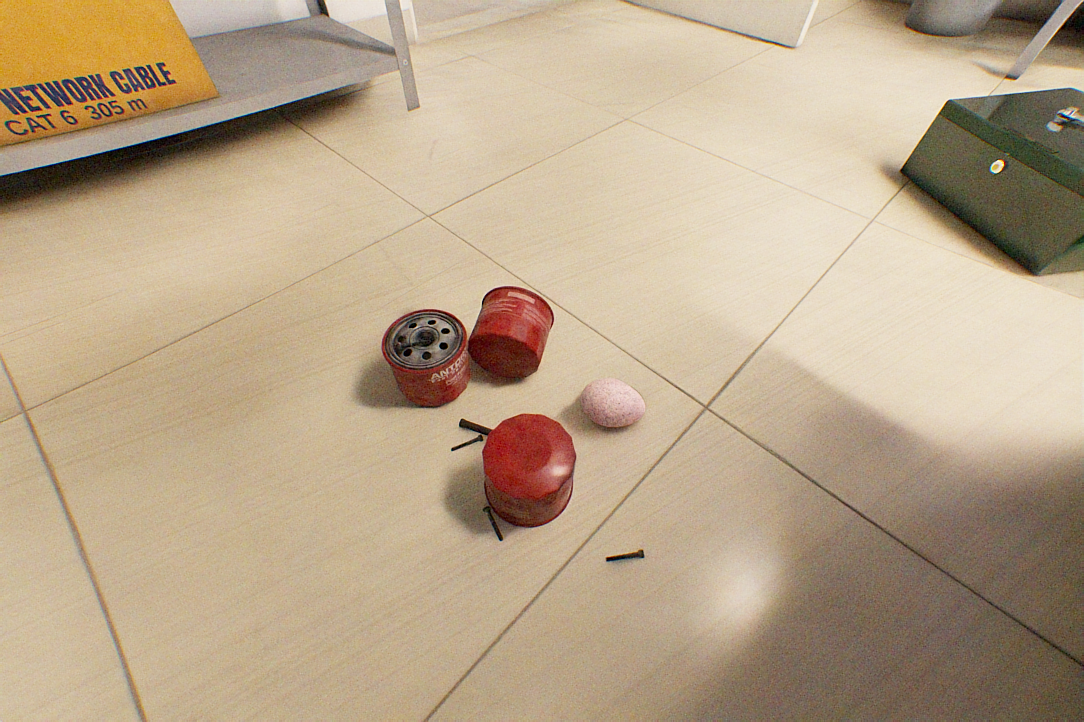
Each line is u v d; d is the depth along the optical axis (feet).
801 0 4.623
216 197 2.911
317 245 2.623
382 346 1.793
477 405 1.956
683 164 3.299
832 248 2.704
